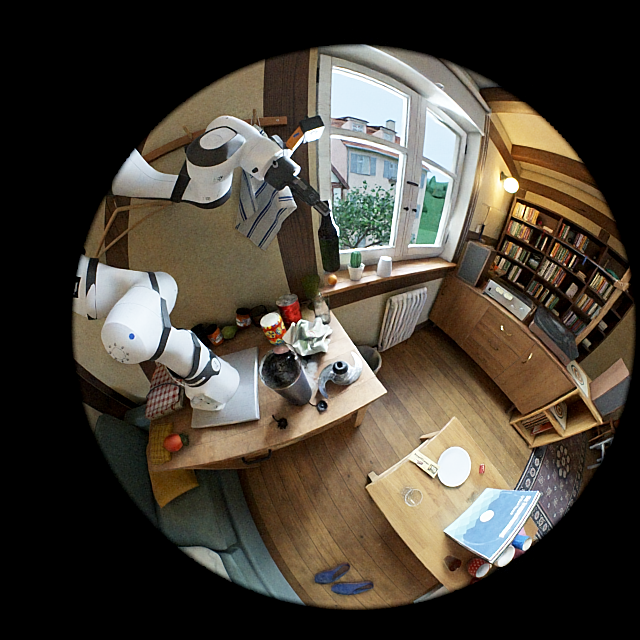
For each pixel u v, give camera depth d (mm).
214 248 355
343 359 492
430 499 361
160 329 141
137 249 154
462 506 297
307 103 150
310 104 156
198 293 404
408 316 1108
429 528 255
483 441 798
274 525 402
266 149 142
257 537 257
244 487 556
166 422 229
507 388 872
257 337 544
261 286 553
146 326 108
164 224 190
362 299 915
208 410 300
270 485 618
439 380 1261
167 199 104
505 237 1289
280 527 401
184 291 361
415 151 454
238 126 82
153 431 178
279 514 473
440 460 479
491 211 931
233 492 410
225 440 266
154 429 185
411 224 804
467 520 216
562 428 360
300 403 358
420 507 341
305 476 709
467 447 509
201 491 259
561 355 438
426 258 1132
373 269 879
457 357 1443
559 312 929
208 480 331
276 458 771
